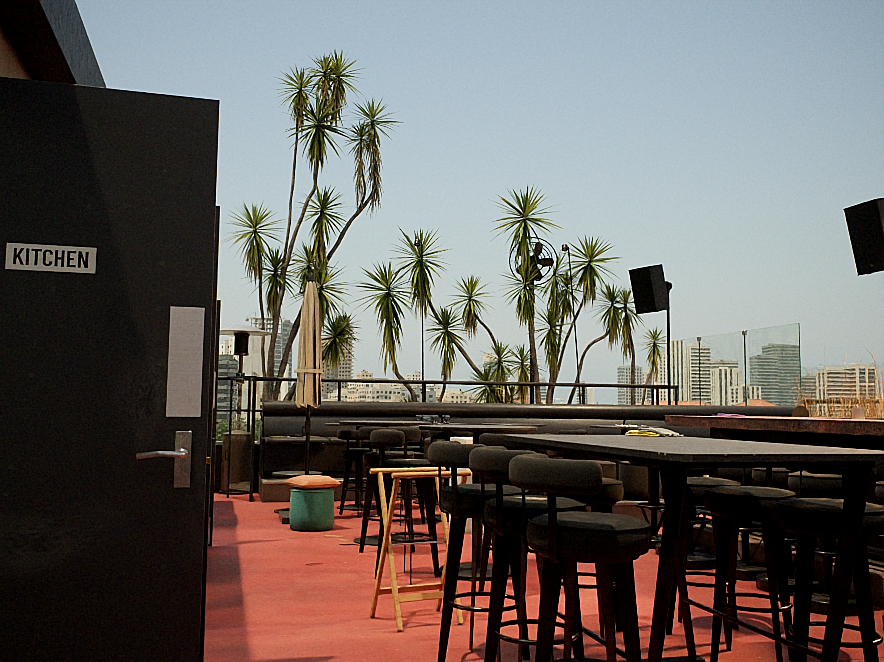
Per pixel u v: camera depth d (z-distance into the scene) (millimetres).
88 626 2206
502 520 3257
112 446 2260
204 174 2389
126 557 2246
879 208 8253
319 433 11078
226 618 4605
